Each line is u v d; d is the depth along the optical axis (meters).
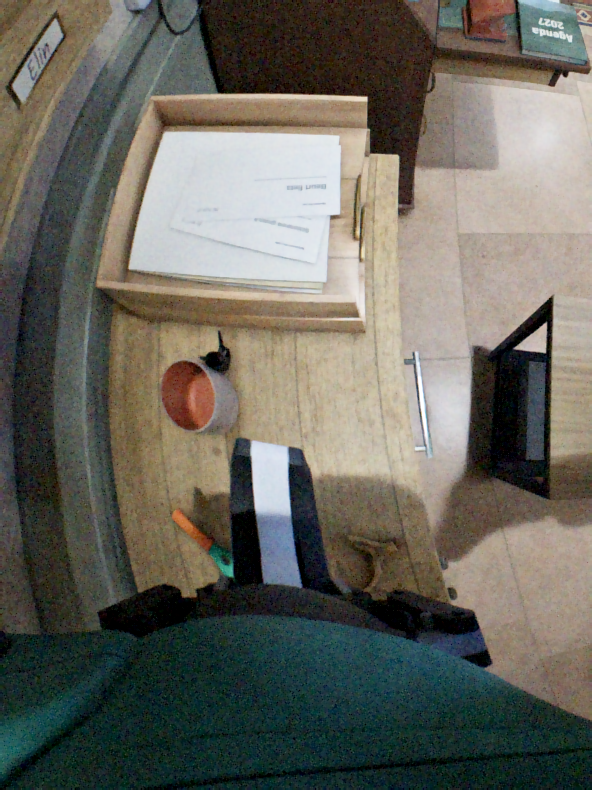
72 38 0.151
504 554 0.945
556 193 1.688
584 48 0.949
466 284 1.355
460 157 1.587
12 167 0.093
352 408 0.408
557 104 1.939
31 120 0.113
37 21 0.094
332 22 0.665
